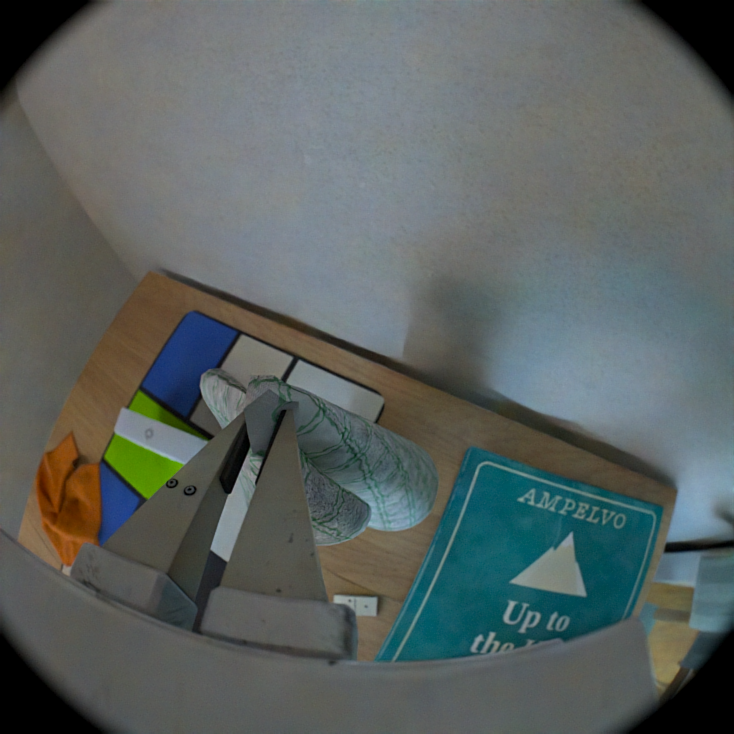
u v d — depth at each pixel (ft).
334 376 1.456
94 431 1.398
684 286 0.505
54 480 1.247
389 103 0.535
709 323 0.516
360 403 1.402
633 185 0.424
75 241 1.705
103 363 1.562
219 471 0.280
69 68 0.518
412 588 0.974
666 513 1.072
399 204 0.770
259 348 1.530
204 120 0.722
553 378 1.072
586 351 0.874
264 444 0.332
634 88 0.271
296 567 0.195
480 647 0.839
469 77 0.421
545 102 0.395
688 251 0.439
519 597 0.907
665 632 2.179
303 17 0.394
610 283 0.640
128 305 1.714
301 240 1.069
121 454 1.341
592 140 0.405
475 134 0.522
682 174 0.332
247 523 0.226
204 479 0.265
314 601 0.170
